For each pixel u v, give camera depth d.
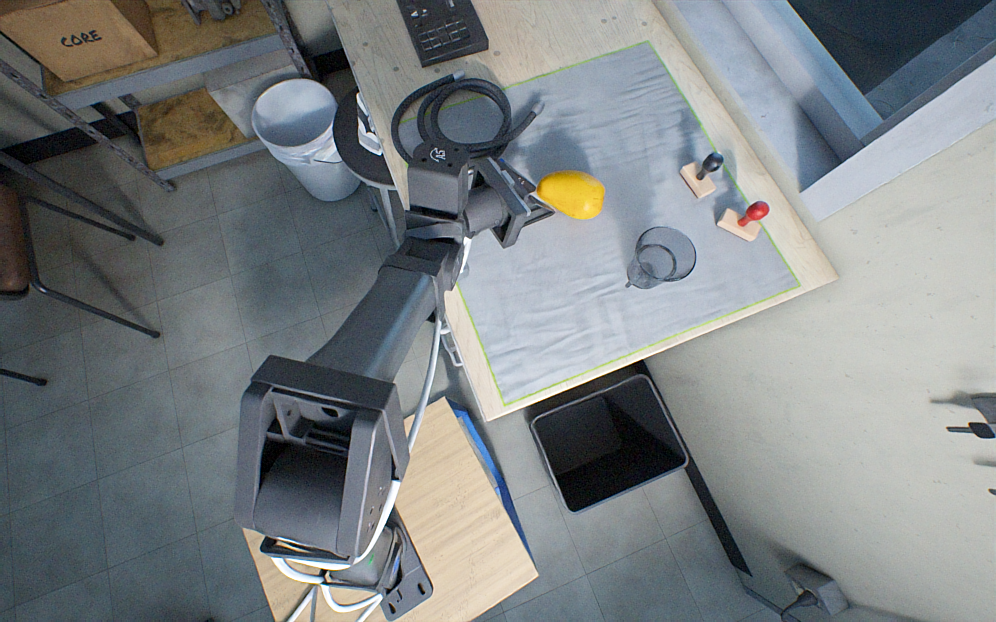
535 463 1.378
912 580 0.683
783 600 1.084
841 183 0.559
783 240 0.627
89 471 1.375
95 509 1.342
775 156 0.646
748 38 0.715
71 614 1.258
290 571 0.337
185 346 1.495
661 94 0.705
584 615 1.254
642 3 0.765
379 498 0.275
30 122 1.573
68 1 1.051
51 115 1.578
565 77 0.716
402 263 0.374
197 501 1.348
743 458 1.025
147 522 1.331
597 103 0.700
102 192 1.679
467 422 1.290
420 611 0.553
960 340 0.496
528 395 0.561
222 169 1.708
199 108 1.651
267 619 1.253
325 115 1.527
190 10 1.226
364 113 1.036
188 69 1.266
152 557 1.302
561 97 0.703
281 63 1.412
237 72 1.401
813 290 0.664
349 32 0.747
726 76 0.691
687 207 0.642
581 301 0.599
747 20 0.705
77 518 1.334
